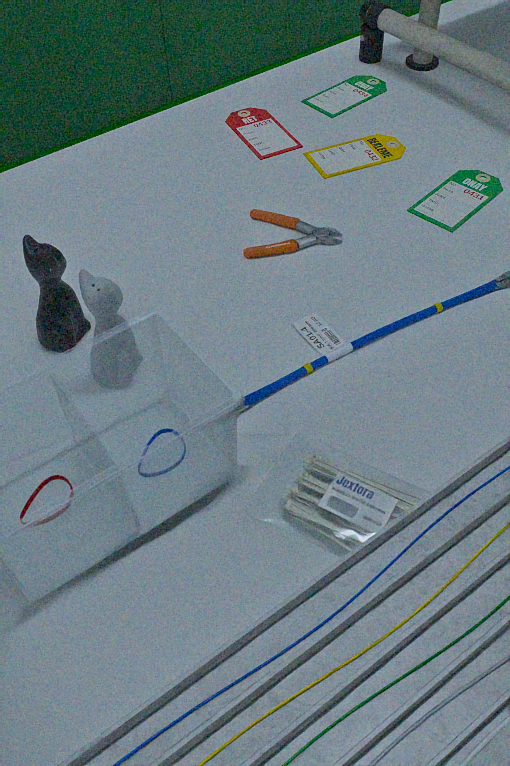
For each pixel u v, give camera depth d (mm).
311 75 1014
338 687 357
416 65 1011
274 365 654
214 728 356
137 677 475
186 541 540
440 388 630
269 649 383
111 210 819
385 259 746
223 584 516
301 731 356
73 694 470
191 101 977
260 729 357
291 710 362
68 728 456
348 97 967
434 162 861
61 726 457
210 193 834
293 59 3123
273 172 858
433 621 390
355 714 360
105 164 882
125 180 858
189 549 536
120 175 865
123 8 2547
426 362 650
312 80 1005
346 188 832
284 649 381
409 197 816
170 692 362
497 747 348
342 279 728
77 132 2735
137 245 776
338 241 762
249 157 882
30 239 606
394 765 344
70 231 796
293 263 747
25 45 2421
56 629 499
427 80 994
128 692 469
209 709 364
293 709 362
